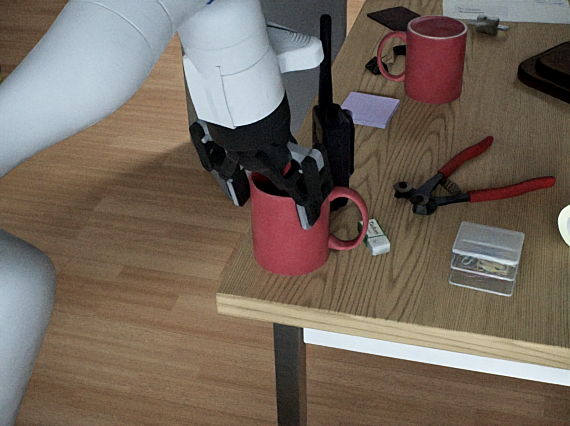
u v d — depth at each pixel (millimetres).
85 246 2140
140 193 2328
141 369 1788
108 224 2215
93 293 1991
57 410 1698
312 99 2187
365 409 1685
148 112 2703
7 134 499
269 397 1717
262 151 758
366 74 1237
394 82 1214
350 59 1279
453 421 1653
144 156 2485
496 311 818
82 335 1876
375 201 974
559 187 988
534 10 1421
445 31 1124
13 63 3035
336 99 1176
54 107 510
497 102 1160
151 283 2017
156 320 1911
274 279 866
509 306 823
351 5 3390
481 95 1177
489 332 795
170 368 1789
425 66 1129
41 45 518
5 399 477
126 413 1689
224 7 636
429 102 1158
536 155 1047
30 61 510
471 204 965
